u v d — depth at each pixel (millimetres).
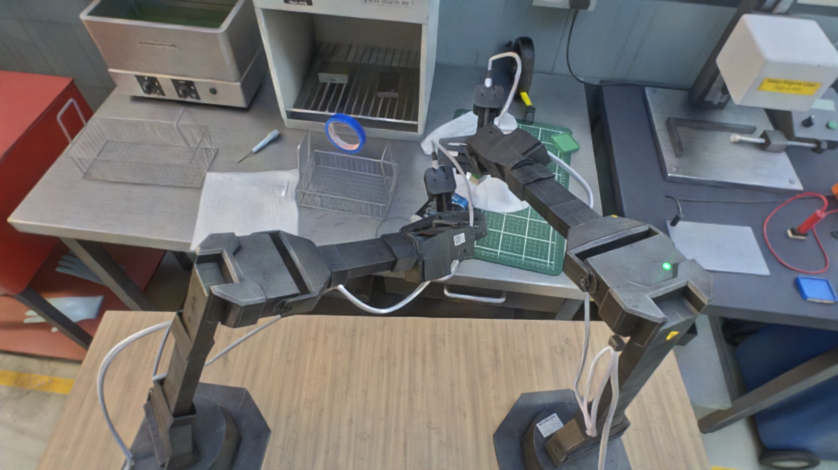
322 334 850
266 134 1138
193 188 1029
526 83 1210
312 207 1008
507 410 781
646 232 484
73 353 1544
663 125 1174
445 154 794
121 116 1159
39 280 1700
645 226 482
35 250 1173
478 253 948
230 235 491
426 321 872
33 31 1424
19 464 1499
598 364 834
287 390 788
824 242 998
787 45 916
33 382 1652
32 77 1225
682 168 1085
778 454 1473
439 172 762
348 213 998
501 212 1011
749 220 1028
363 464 725
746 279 936
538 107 1234
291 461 724
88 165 998
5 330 1583
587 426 529
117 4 1123
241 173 1058
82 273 1719
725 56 1031
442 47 1304
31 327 1592
